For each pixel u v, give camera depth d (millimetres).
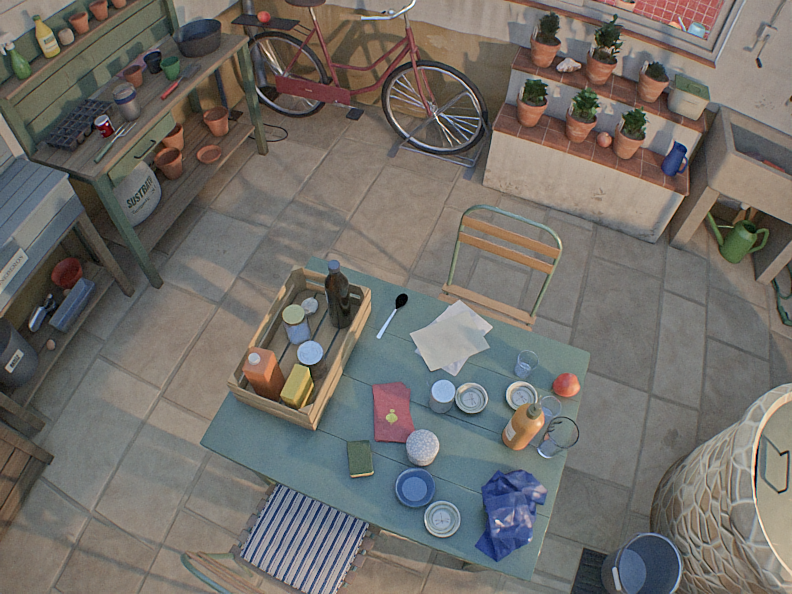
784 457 1398
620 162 2503
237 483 2023
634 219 2727
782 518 1286
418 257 2704
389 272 2641
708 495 1555
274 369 1350
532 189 2872
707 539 1512
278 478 1325
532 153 2666
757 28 1954
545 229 1639
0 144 1755
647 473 2078
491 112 3118
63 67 1915
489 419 1437
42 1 1672
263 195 2927
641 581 1813
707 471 1629
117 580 1751
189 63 2285
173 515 1931
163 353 2342
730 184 2257
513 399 1463
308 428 1400
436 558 1886
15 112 1738
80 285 2294
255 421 1412
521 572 1203
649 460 2111
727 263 2767
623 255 2759
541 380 1508
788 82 2077
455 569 1863
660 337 2469
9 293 1700
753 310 2582
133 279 2576
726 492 1407
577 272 2679
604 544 1910
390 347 1557
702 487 1616
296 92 3049
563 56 2599
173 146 2729
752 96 2243
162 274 2600
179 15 2523
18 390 1998
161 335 2395
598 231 2851
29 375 2022
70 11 1807
